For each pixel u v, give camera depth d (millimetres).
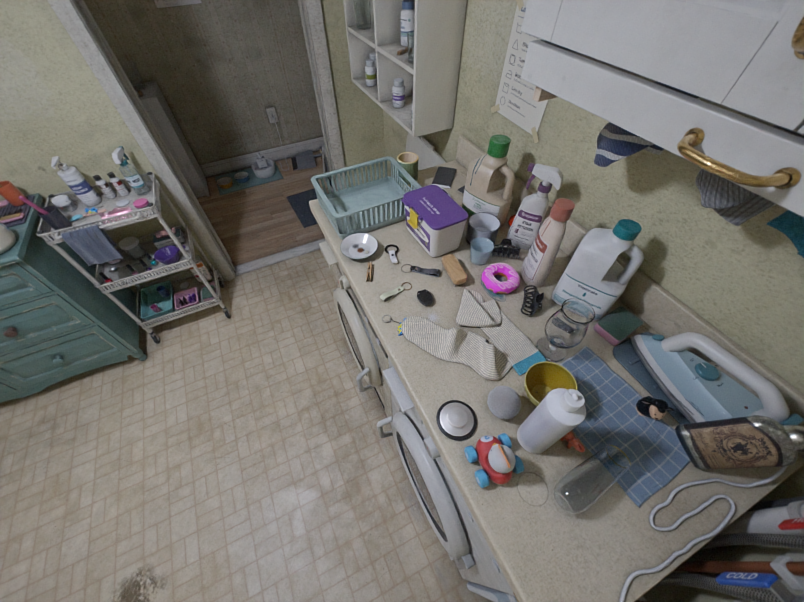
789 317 603
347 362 1820
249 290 2161
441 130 1310
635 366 767
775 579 361
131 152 1504
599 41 436
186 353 1876
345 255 983
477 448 640
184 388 1744
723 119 350
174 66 2404
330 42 1537
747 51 321
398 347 815
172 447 1560
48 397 1727
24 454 1553
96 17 2085
